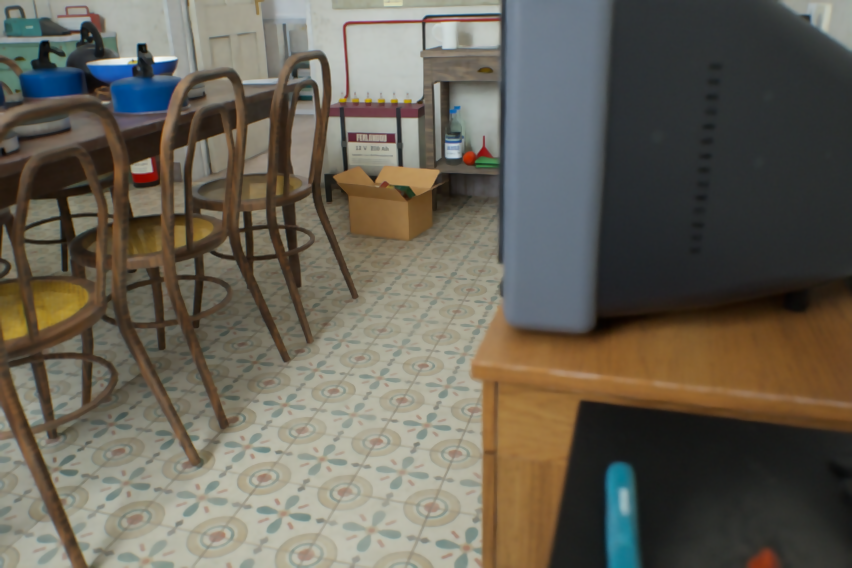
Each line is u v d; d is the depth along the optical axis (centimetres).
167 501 160.5
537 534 94.3
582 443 70.3
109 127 137.8
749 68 77.0
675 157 80.5
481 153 370.4
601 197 82.0
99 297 147.5
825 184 83.6
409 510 155.4
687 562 55.3
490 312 249.8
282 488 163.6
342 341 232.3
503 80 81.6
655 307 87.8
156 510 157.7
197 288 236.9
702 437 70.6
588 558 56.1
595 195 81.5
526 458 90.6
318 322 246.4
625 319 96.2
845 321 93.6
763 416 79.6
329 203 387.5
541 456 89.8
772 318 95.1
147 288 280.4
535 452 89.9
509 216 85.4
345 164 380.0
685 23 75.3
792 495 62.2
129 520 154.9
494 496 94.4
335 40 385.1
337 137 376.3
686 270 85.4
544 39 76.8
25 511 158.5
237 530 151.1
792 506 60.9
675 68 76.9
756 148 80.5
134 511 157.6
